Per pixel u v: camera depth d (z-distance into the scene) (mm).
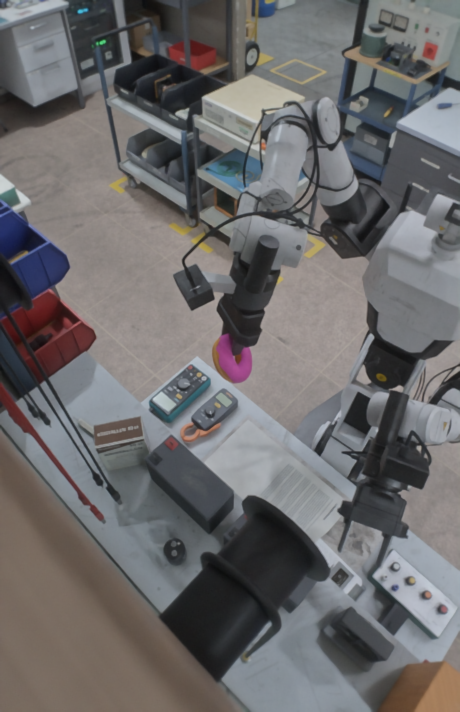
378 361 1250
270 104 2217
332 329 2530
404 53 2650
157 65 2823
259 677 679
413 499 2001
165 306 2599
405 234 982
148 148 3126
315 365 2393
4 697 52
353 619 636
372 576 1040
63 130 3647
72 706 52
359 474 1432
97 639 56
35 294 934
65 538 64
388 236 994
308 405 2258
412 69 2555
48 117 3765
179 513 819
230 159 2628
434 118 2460
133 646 56
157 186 2950
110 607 59
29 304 335
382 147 3085
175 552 736
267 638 260
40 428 906
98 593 60
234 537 229
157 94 2665
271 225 745
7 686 53
